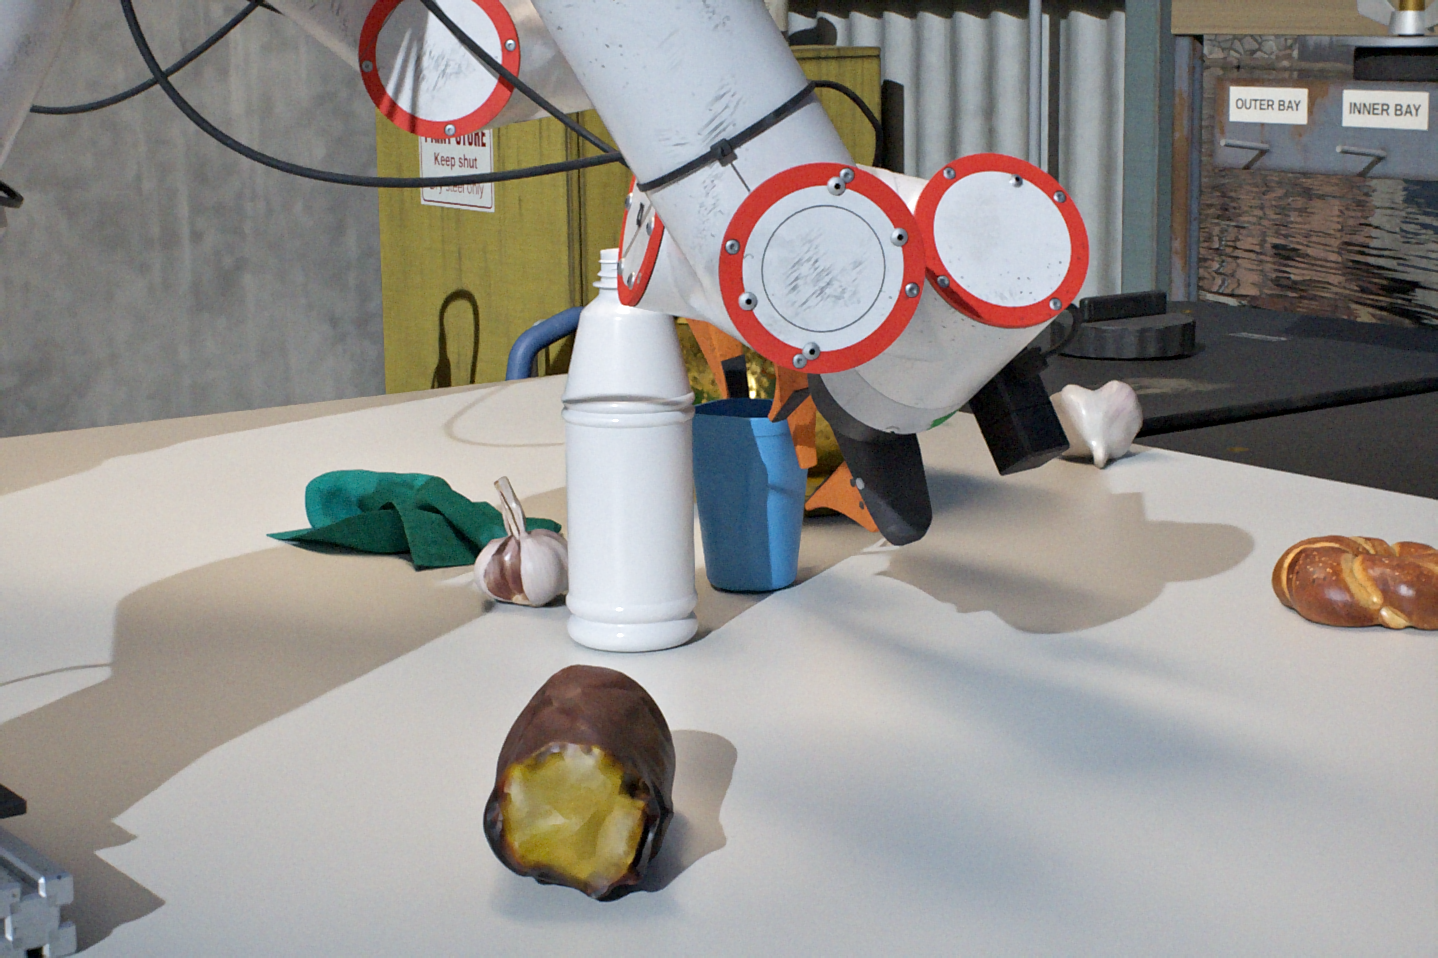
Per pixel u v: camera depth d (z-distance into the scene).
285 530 1.599
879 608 1.377
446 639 1.323
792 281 0.961
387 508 1.525
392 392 3.684
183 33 2.429
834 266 0.963
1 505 1.691
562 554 1.379
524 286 3.345
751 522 1.399
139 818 1.040
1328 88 2.177
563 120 1.184
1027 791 1.060
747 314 0.960
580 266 3.253
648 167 0.970
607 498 1.274
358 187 2.558
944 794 1.057
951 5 3.482
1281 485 1.700
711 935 0.903
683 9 0.941
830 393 1.194
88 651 1.308
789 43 3.763
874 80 3.476
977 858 0.979
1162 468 1.766
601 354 1.267
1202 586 1.417
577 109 1.368
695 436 1.403
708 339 1.449
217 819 1.037
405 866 0.978
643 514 1.275
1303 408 2.309
